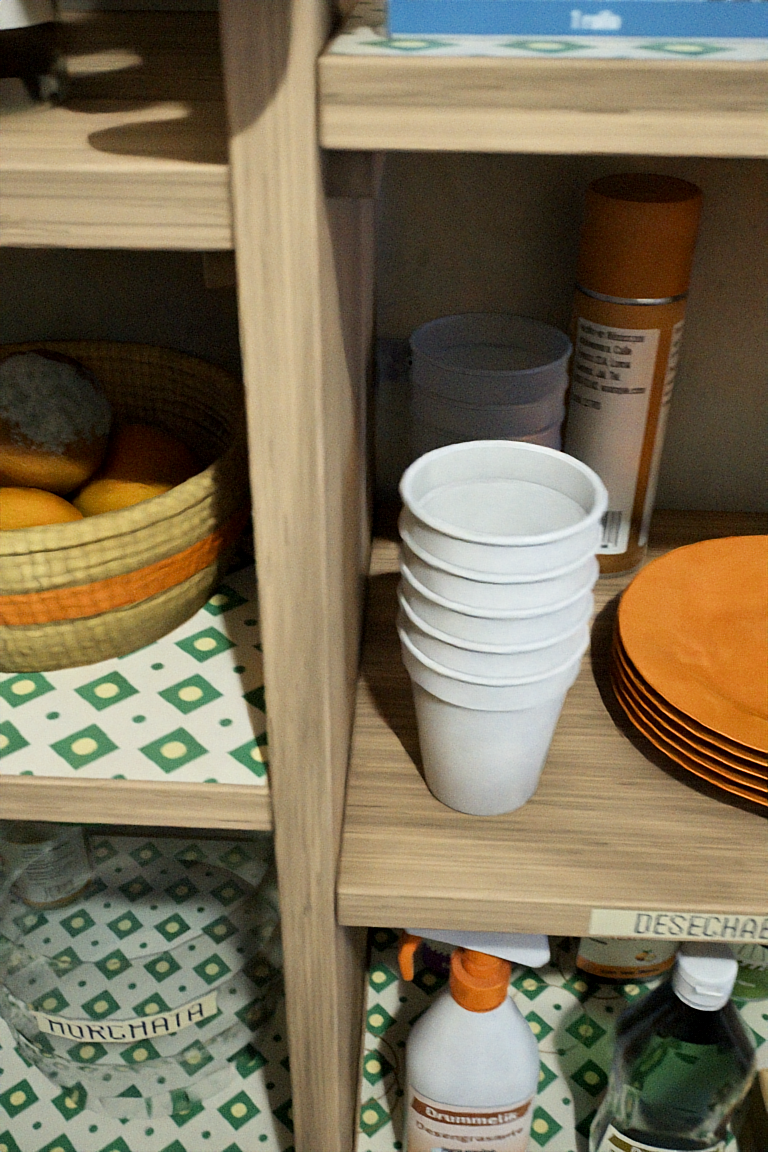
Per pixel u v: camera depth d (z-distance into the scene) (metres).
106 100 0.402
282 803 0.458
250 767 0.471
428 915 0.499
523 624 0.450
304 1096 0.578
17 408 0.511
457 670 0.469
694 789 0.547
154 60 0.475
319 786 0.452
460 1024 0.628
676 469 0.763
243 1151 0.749
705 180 0.655
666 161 0.650
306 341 0.345
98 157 0.330
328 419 0.384
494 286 0.697
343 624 0.493
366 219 0.561
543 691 0.476
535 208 0.669
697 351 0.714
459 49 0.312
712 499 0.774
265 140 0.312
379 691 0.608
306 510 0.379
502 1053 0.634
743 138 0.309
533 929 0.501
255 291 0.337
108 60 0.475
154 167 0.322
